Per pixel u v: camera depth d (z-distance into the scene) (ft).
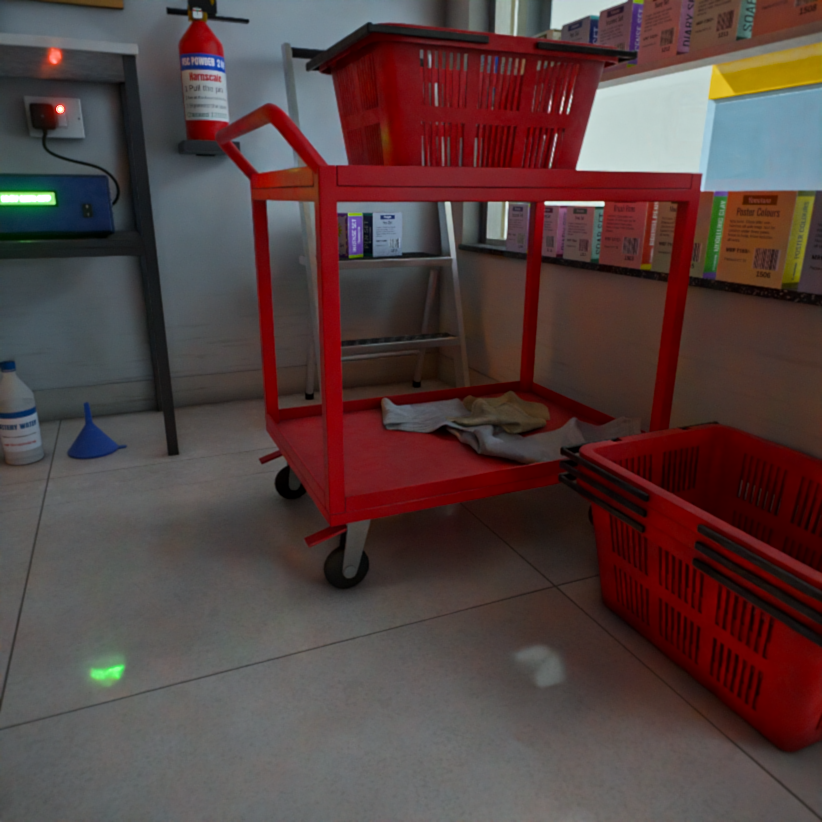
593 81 3.461
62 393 6.112
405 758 2.473
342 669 2.936
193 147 5.509
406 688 2.824
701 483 3.542
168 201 6.013
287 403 6.681
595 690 2.816
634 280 4.539
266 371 4.343
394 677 2.888
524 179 3.095
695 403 4.172
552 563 3.788
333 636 3.155
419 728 2.612
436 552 3.901
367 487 3.513
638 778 2.391
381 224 6.193
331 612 3.337
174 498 4.584
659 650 3.065
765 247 3.537
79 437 5.314
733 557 2.408
